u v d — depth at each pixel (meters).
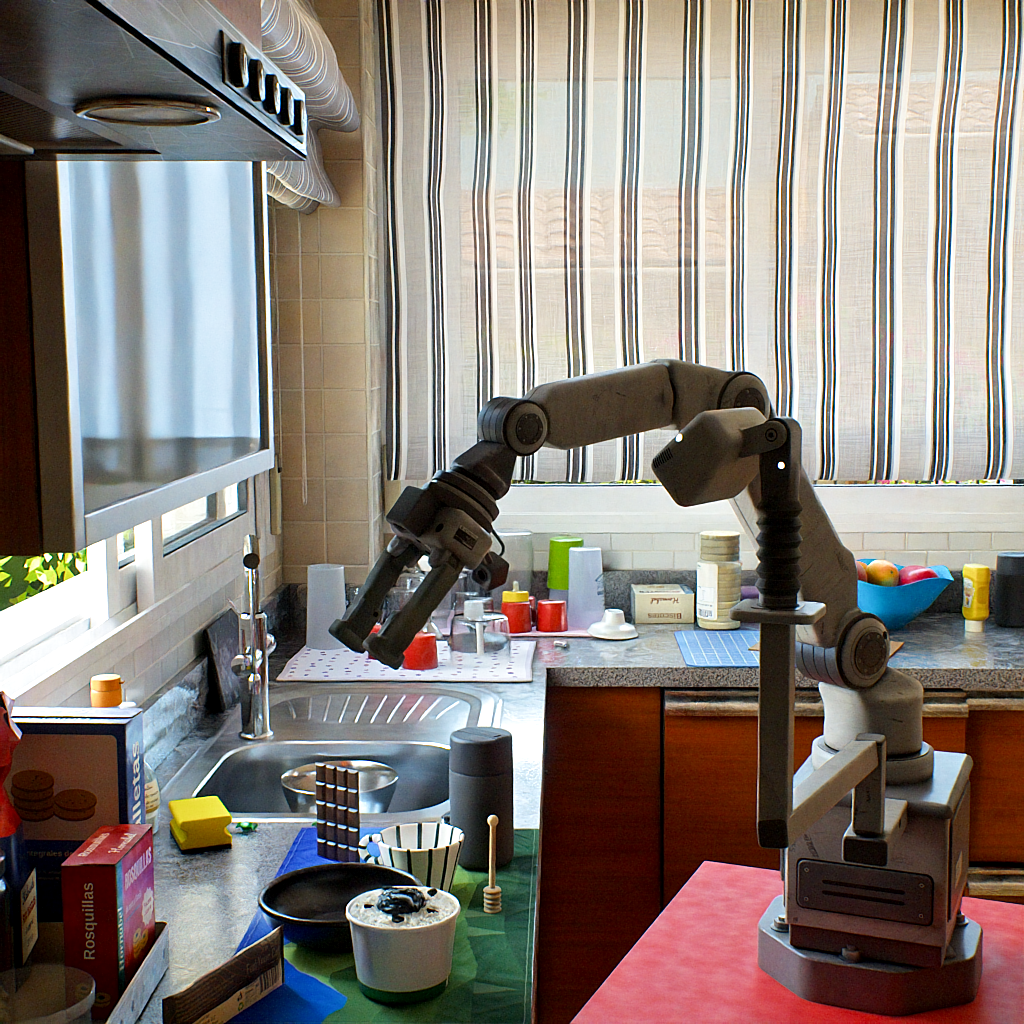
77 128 0.720
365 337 3.346
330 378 3.359
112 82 0.570
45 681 1.846
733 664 2.979
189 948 1.607
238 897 1.751
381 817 2.027
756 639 3.228
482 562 1.299
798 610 1.108
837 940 1.514
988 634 3.288
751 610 1.109
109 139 0.742
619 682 2.980
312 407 3.368
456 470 1.248
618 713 3.007
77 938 1.425
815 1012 1.491
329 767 1.857
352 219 3.317
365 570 3.407
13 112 0.673
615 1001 1.516
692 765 2.985
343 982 1.515
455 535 1.206
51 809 1.577
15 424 0.865
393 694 2.770
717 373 1.377
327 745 2.422
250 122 0.671
